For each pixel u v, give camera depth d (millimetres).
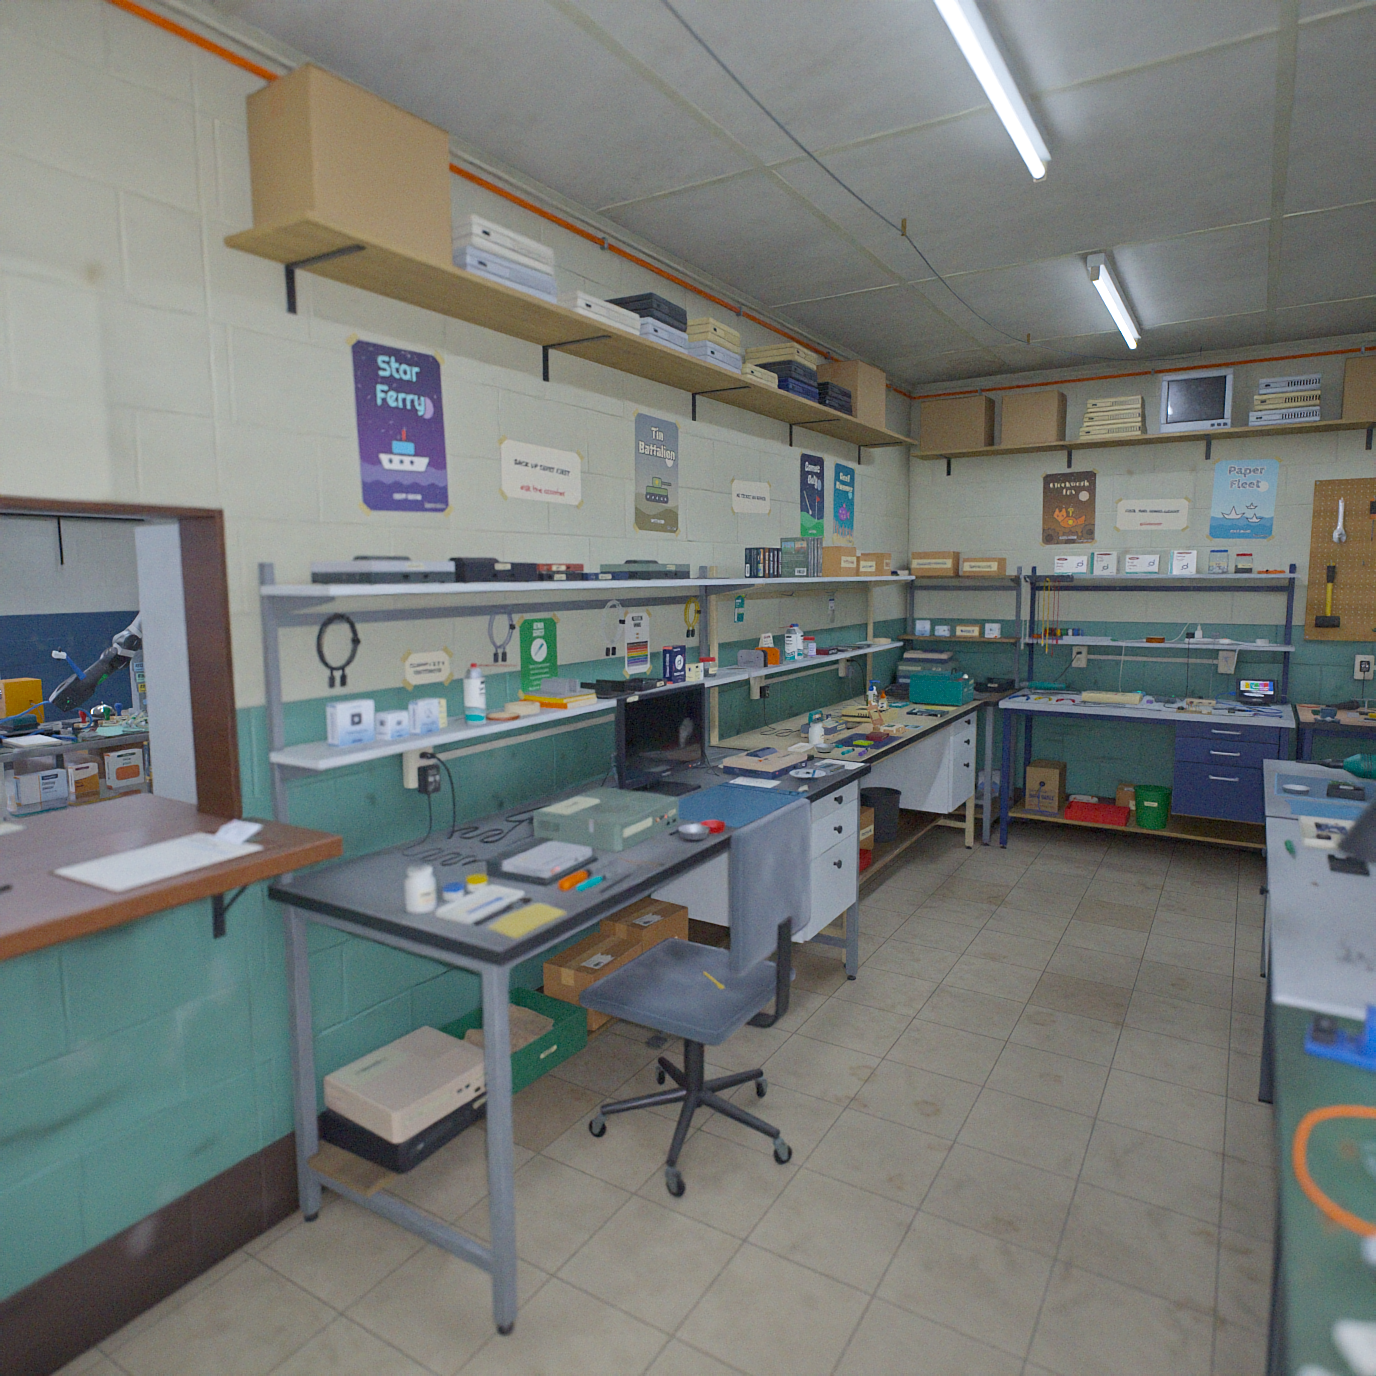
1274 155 2474
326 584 2033
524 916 1824
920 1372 1699
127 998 1786
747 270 3400
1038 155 2384
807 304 3836
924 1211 2127
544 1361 1729
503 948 1674
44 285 1601
